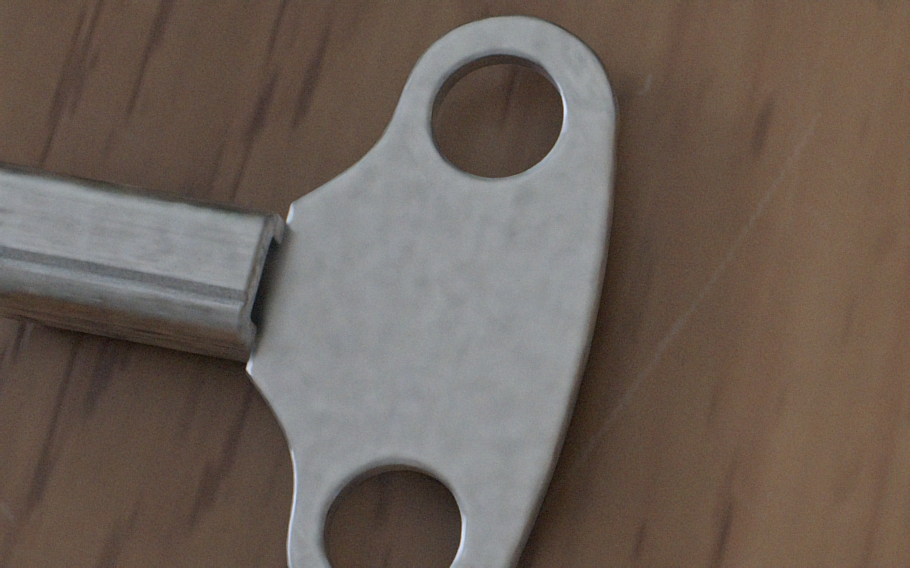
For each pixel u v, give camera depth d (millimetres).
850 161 149
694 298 148
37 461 147
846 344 146
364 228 145
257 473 146
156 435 147
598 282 144
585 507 145
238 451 147
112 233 142
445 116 152
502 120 151
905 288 147
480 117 152
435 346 143
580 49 148
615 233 149
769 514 144
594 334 147
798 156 150
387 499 145
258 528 145
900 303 147
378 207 145
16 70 154
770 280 148
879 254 148
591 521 144
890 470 144
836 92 151
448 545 144
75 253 141
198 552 145
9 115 153
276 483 146
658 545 144
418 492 145
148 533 146
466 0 154
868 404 145
